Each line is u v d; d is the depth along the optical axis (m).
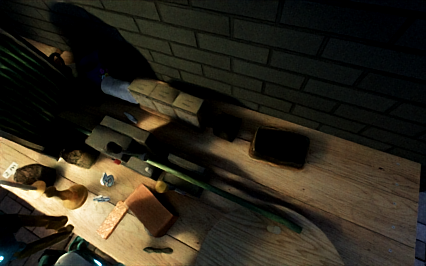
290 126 0.744
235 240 0.566
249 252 0.551
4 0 0.889
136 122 0.800
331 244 0.537
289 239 0.553
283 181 0.666
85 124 0.851
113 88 0.824
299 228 0.544
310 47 0.465
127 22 0.663
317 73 0.518
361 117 0.586
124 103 0.874
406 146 0.610
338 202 0.622
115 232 0.658
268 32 0.477
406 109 0.498
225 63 0.633
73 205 0.697
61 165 0.783
